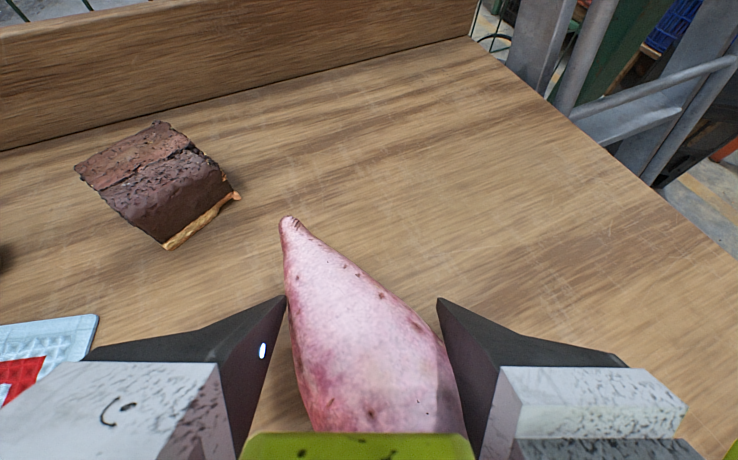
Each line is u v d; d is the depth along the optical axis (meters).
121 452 0.051
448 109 0.284
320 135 0.265
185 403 0.060
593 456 0.062
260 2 0.244
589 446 0.064
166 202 0.179
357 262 0.202
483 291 0.192
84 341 0.172
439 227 0.216
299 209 0.224
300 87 0.301
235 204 0.226
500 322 0.182
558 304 0.187
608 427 0.065
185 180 0.183
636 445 0.065
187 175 0.183
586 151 0.256
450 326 0.114
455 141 0.262
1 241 0.209
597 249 0.208
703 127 1.023
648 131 0.542
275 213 0.222
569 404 0.063
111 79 0.244
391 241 0.210
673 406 0.063
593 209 0.225
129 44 0.231
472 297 0.190
